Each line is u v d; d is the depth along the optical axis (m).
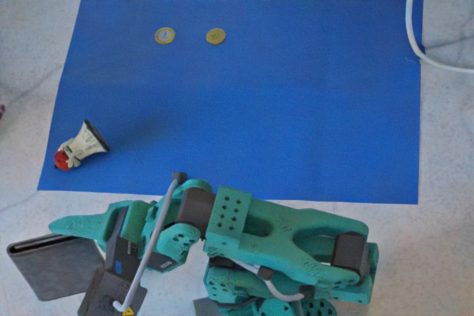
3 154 1.237
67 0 1.342
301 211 0.929
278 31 1.273
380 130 1.185
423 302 1.078
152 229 0.944
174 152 1.207
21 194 1.207
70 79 1.277
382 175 1.156
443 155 1.160
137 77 1.264
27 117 1.259
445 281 1.086
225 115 1.222
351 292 0.929
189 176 1.188
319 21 1.271
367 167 1.164
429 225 1.120
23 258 1.052
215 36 1.279
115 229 0.982
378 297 1.087
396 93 1.205
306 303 1.060
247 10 1.295
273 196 1.161
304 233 0.933
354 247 0.920
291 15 1.282
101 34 1.306
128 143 1.219
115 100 1.254
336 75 1.229
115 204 0.993
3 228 1.187
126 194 1.188
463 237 1.108
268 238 0.915
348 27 1.261
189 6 1.310
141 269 0.887
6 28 1.332
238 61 1.259
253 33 1.276
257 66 1.251
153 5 1.318
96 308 0.904
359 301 0.942
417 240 1.113
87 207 1.186
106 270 0.925
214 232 0.901
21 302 1.138
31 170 1.221
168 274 1.132
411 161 1.160
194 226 0.911
